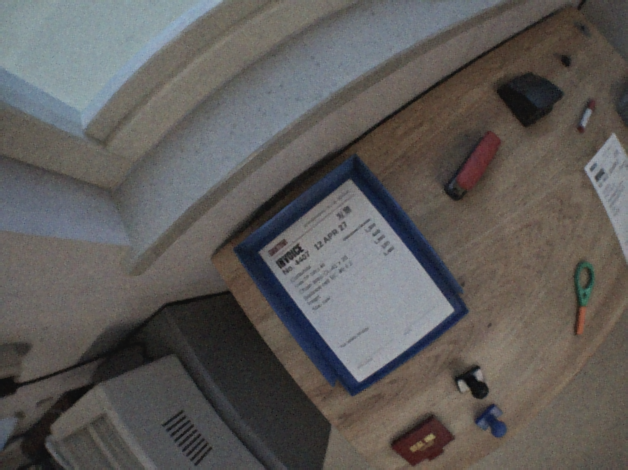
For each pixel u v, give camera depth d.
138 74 0.234
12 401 0.323
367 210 0.469
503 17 0.366
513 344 0.403
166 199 0.313
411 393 0.426
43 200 0.197
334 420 0.441
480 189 0.445
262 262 0.490
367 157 0.484
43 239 0.183
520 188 0.431
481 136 0.453
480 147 0.401
